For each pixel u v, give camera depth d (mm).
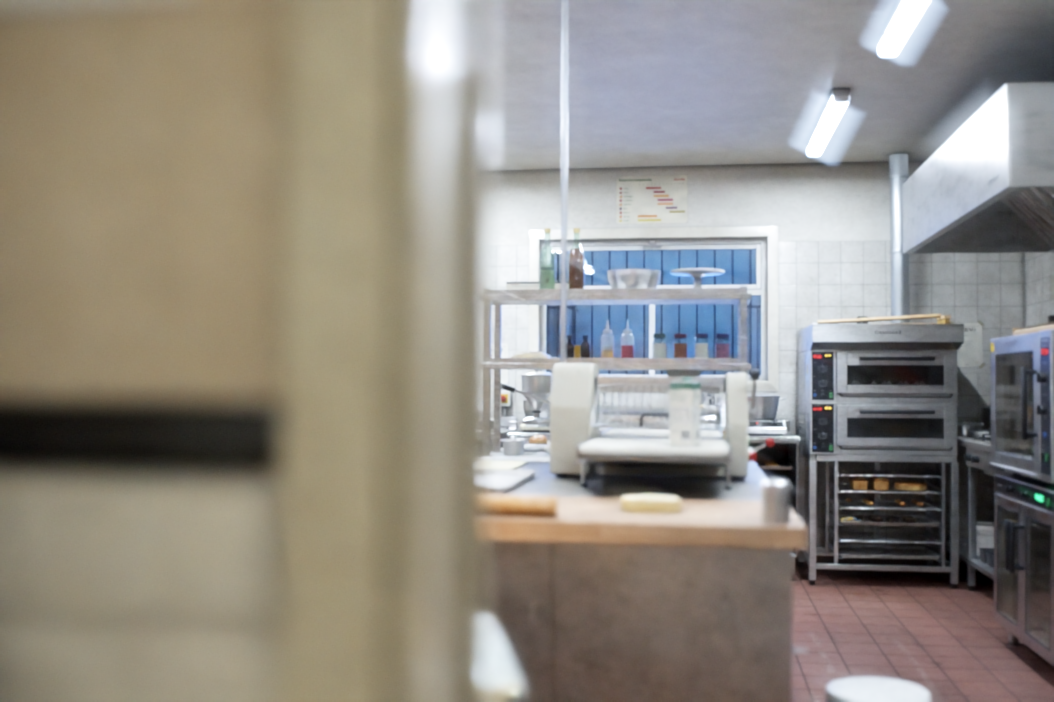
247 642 654
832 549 6478
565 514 2498
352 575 625
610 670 2367
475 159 767
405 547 635
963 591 6025
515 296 4511
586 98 5497
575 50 4702
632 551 2368
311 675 627
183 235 667
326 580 628
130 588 664
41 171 685
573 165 7192
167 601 660
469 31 773
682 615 2345
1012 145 4057
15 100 690
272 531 652
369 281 630
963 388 6833
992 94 5302
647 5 4128
